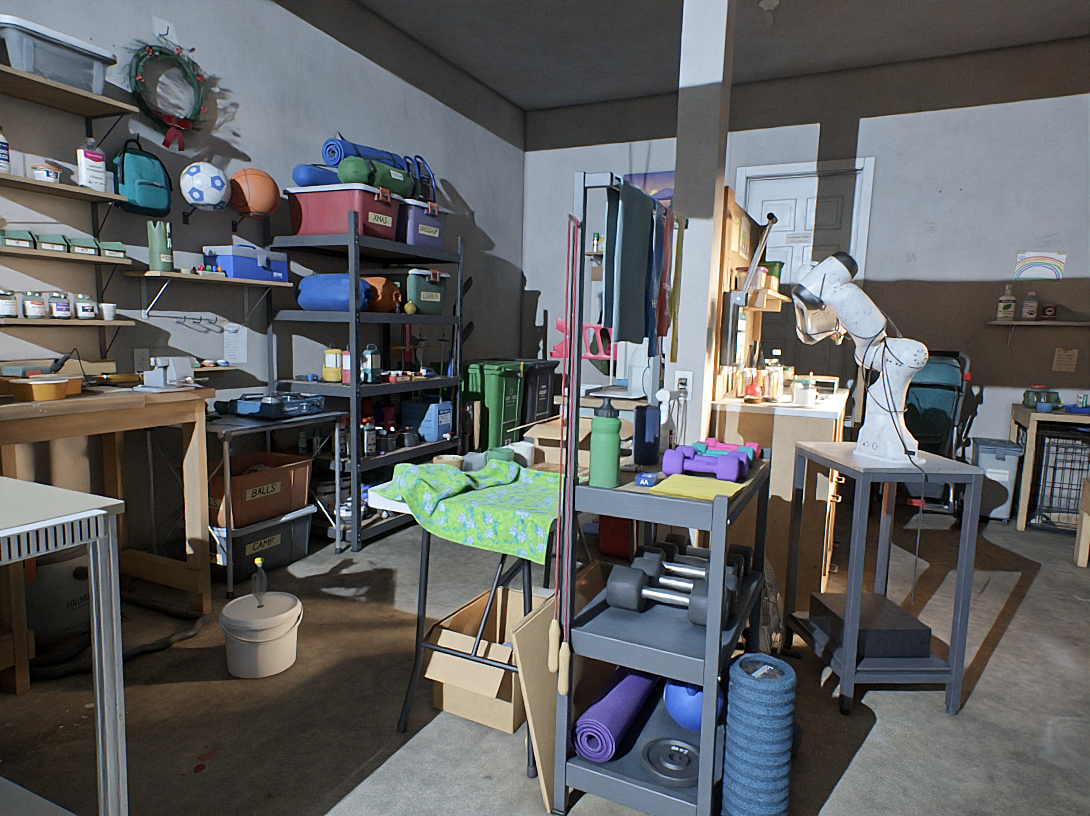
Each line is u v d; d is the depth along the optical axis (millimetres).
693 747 1739
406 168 4546
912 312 4997
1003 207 4706
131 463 3096
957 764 1959
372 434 3676
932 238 4899
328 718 2087
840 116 5070
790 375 3725
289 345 3867
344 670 2371
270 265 3431
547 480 1953
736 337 2936
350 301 3420
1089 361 4593
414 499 1759
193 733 2003
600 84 5418
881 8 4083
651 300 1824
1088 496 3601
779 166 5266
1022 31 4376
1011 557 3793
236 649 2293
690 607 1660
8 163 2489
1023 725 2168
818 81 5110
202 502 2727
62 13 2721
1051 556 3834
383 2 4145
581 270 1535
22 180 2470
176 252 3212
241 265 3273
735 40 4552
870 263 5081
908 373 2190
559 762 1685
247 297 3582
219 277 3150
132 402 2389
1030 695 2349
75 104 2647
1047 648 2705
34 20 2638
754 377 3111
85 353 2882
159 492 3229
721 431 2820
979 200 4760
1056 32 4389
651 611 1780
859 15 4174
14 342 2649
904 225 4964
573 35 4528
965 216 4803
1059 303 4629
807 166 5182
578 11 4186
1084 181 4512
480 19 4330
